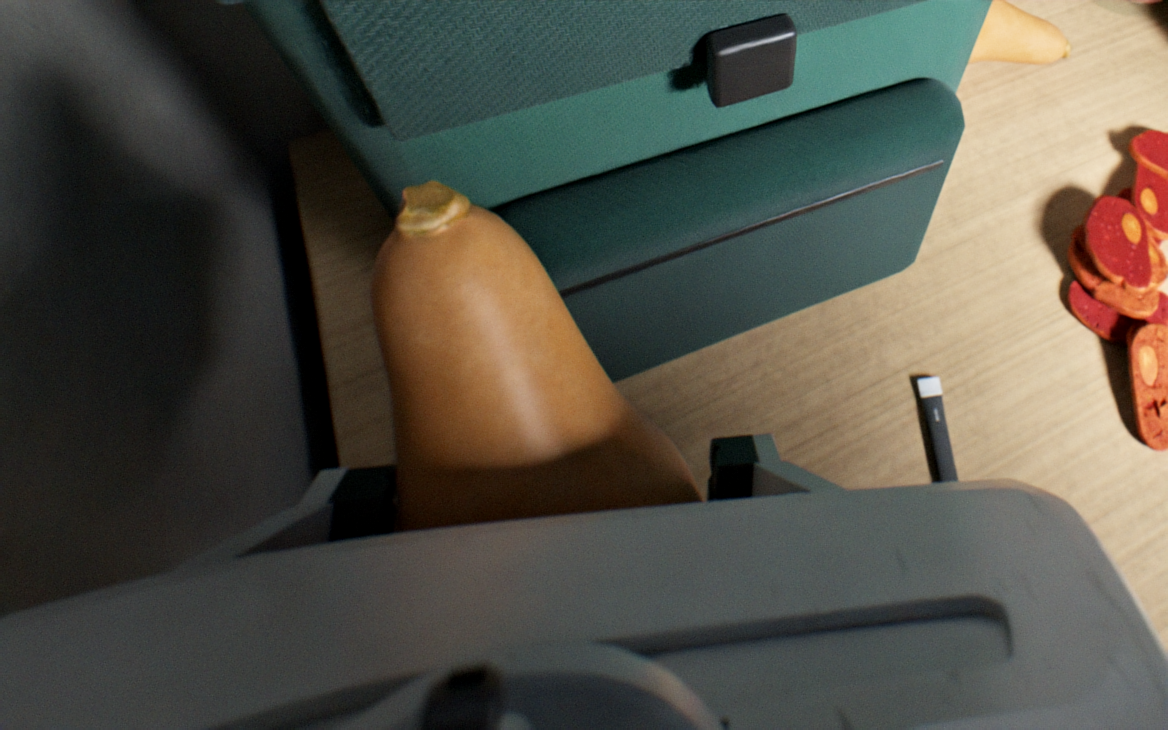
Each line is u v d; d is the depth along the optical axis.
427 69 0.272
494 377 0.193
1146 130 0.646
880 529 0.176
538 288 0.204
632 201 0.361
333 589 0.154
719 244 0.388
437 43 0.265
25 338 0.303
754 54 0.312
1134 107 0.656
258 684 0.138
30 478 0.291
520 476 0.194
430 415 0.192
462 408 0.192
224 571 0.160
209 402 0.406
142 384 0.357
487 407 0.193
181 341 0.397
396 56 0.263
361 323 0.509
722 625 0.148
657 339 0.440
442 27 0.261
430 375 0.191
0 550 0.277
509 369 0.195
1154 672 0.144
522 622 0.147
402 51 0.262
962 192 0.599
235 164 0.535
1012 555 0.170
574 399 0.204
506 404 0.194
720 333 0.468
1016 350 0.542
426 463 0.194
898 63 0.404
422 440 0.194
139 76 0.442
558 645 0.122
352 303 0.515
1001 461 0.506
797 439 0.499
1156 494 0.506
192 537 0.364
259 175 0.574
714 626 0.148
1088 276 0.560
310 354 0.561
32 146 0.337
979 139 0.624
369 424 0.481
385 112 0.279
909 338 0.538
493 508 0.193
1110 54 0.683
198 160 0.480
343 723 0.134
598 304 0.385
